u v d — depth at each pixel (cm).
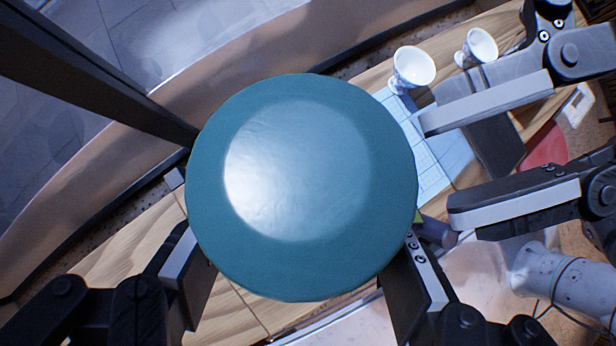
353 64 93.7
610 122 179.1
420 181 47.1
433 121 6.4
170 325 5.1
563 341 164.5
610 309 25.8
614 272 28.9
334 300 146.8
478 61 43.0
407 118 47.3
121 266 41.9
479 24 50.4
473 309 5.4
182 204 43.6
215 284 43.6
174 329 5.3
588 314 31.2
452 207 6.7
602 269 31.9
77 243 81.7
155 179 85.1
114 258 41.9
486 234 6.4
